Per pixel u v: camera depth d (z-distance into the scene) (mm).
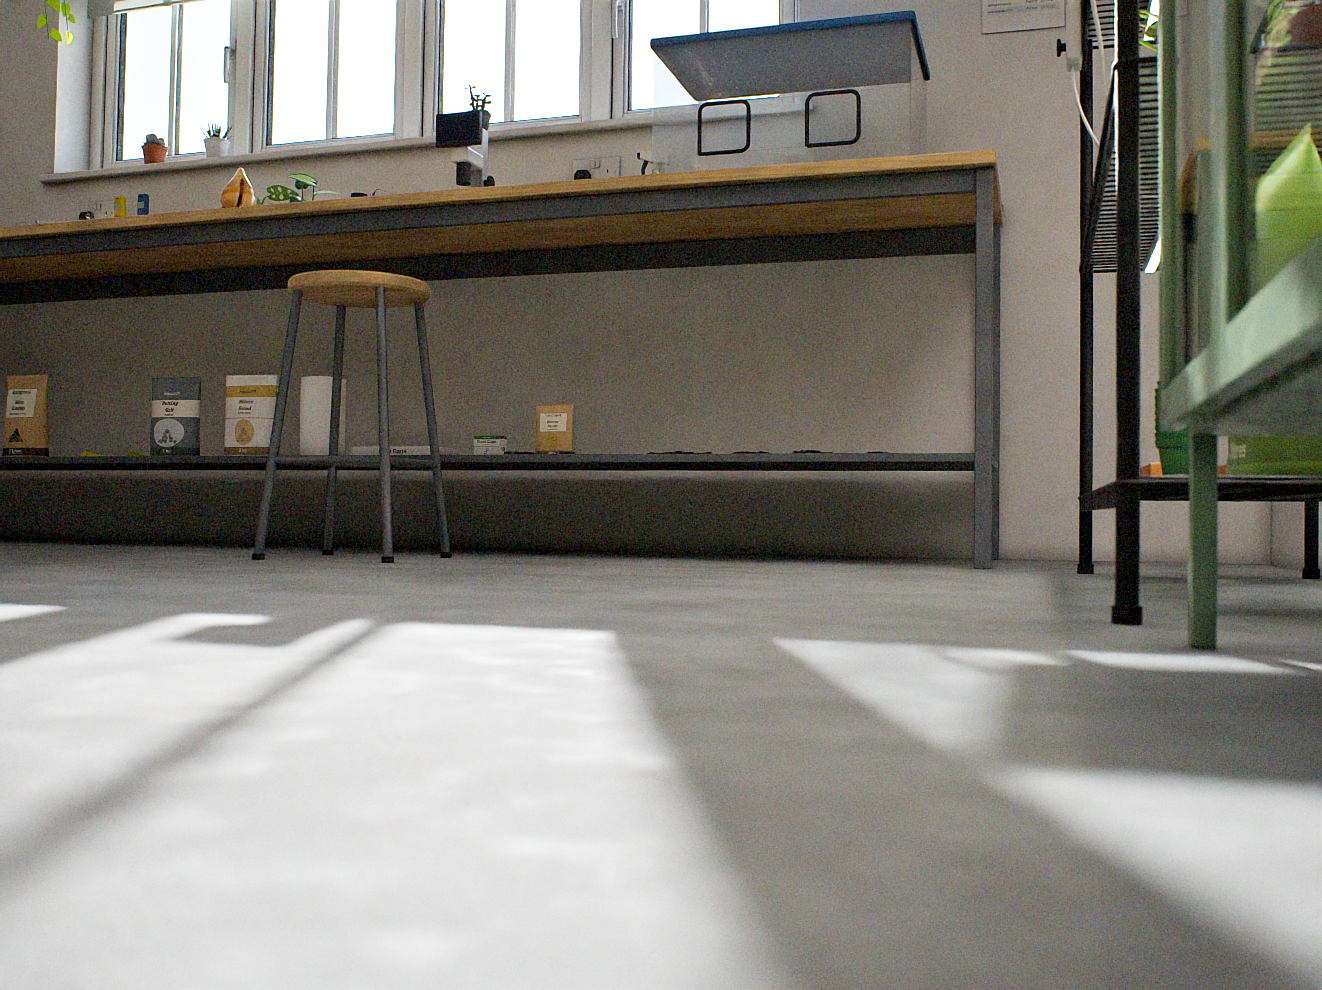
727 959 316
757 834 441
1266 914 353
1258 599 1713
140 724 643
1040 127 3171
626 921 345
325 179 3811
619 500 3502
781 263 3372
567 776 534
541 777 531
